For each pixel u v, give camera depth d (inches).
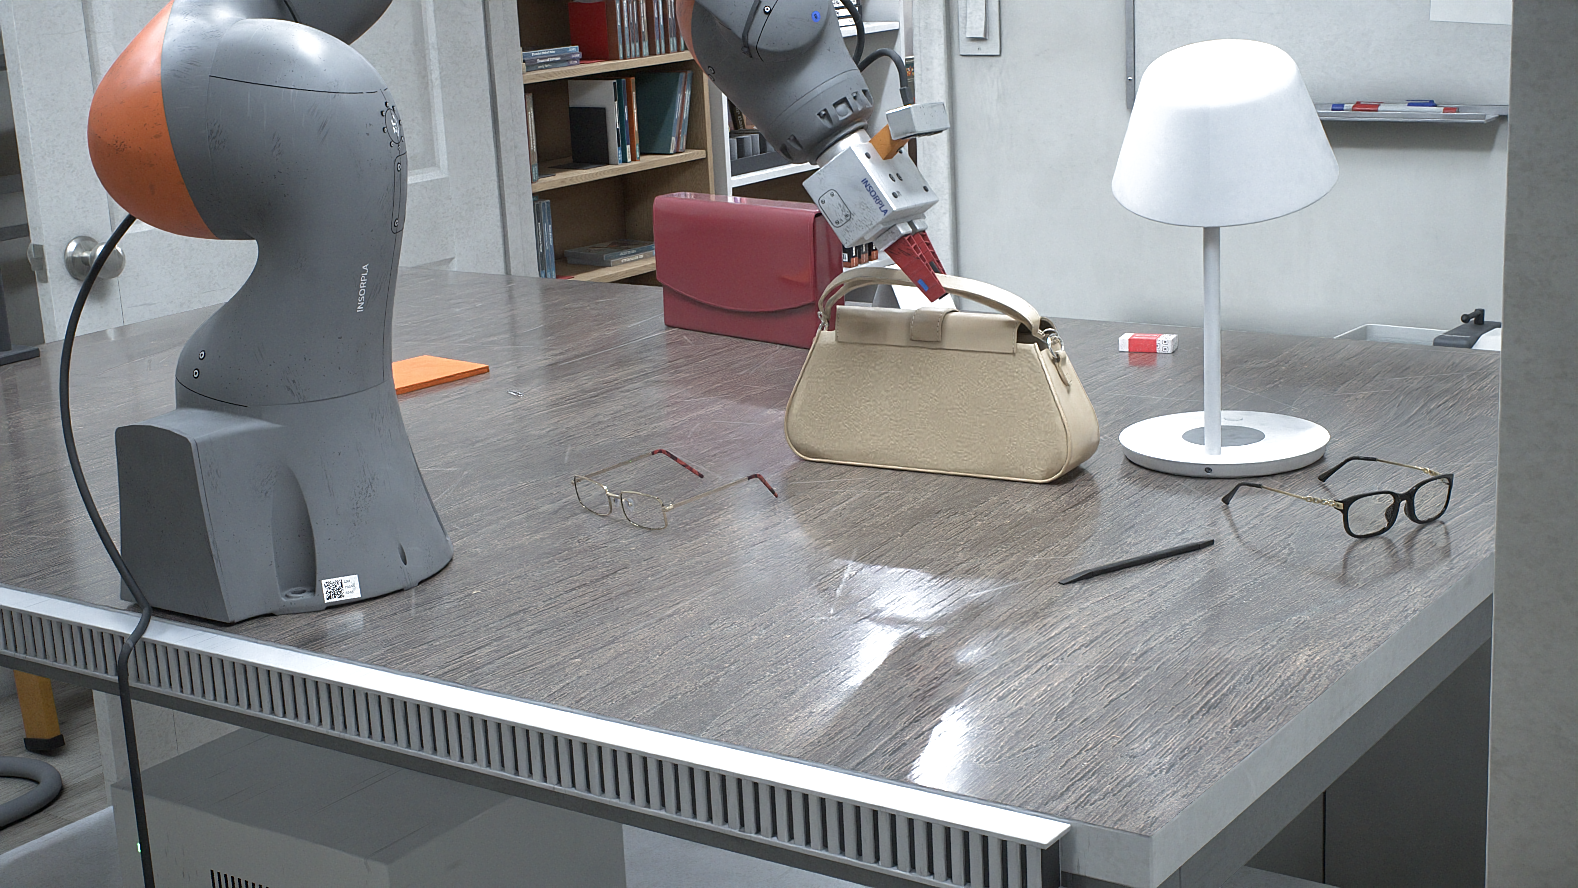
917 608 64.55
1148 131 75.16
